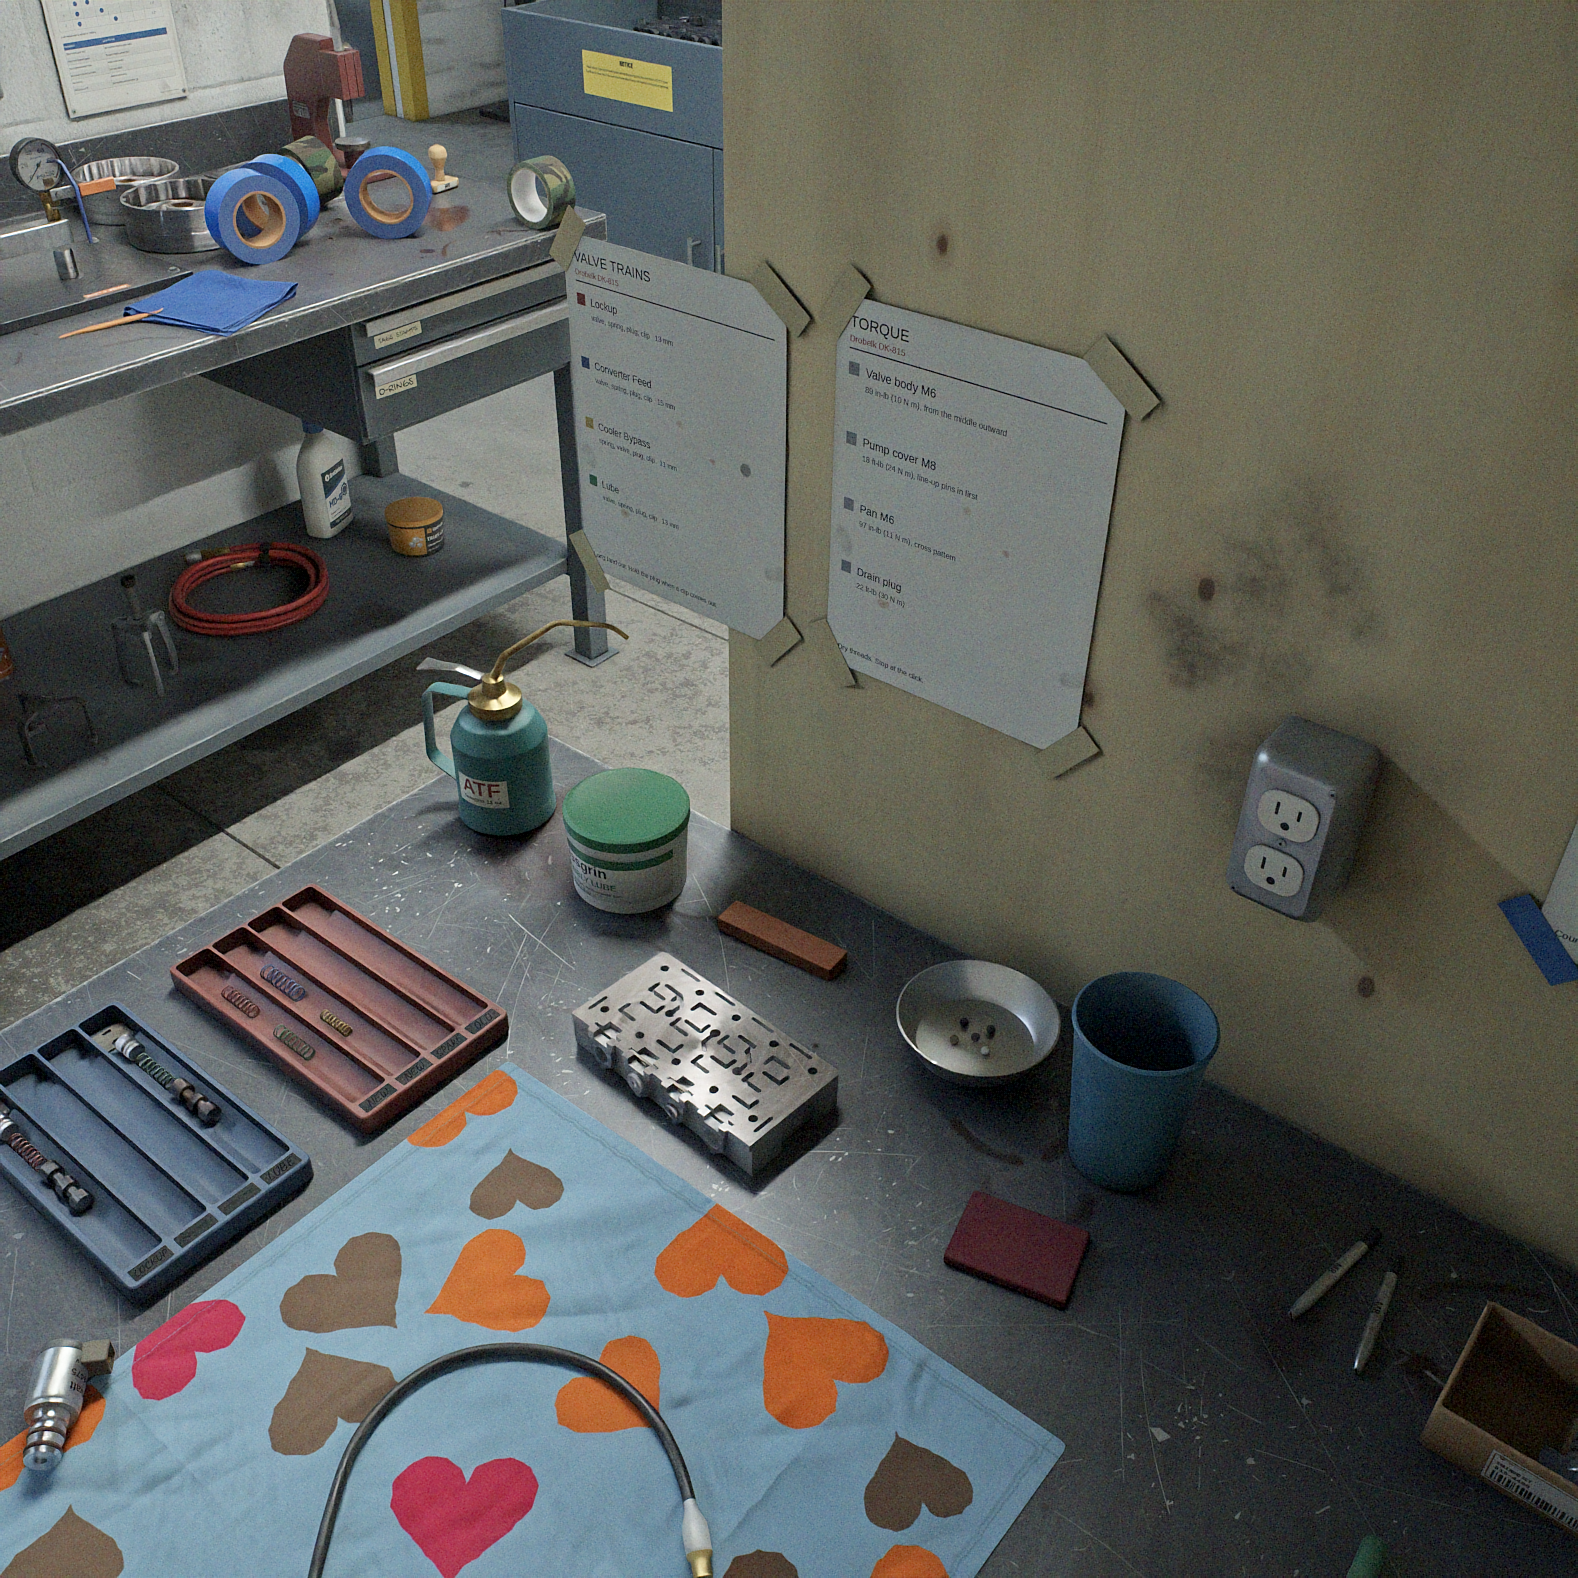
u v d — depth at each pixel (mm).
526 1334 872
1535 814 803
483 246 2474
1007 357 879
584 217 2608
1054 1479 807
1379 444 766
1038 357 866
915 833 1115
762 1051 1012
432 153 2680
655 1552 773
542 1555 771
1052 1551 777
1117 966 1047
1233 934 969
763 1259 914
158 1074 1024
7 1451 812
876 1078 1034
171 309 2208
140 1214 917
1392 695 824
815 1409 836
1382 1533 786
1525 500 733
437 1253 915
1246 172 746
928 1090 1026
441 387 2533
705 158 3723
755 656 1138
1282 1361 865
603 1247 920
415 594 2893
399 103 6718
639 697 3018
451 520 3141
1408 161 697
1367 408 761
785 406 1004
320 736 2897
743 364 1011
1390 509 777
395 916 1161
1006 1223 929
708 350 1025
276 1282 898
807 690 1119
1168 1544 780
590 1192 952
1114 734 957
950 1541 779
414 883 1192
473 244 2482
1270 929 949
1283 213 744
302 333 2248
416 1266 908
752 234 958
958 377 907
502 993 1095
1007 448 908
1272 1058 996
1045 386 871
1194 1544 780
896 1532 782
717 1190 957
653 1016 1037
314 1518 785
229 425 3043
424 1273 904
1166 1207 950
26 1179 937
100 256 2361
